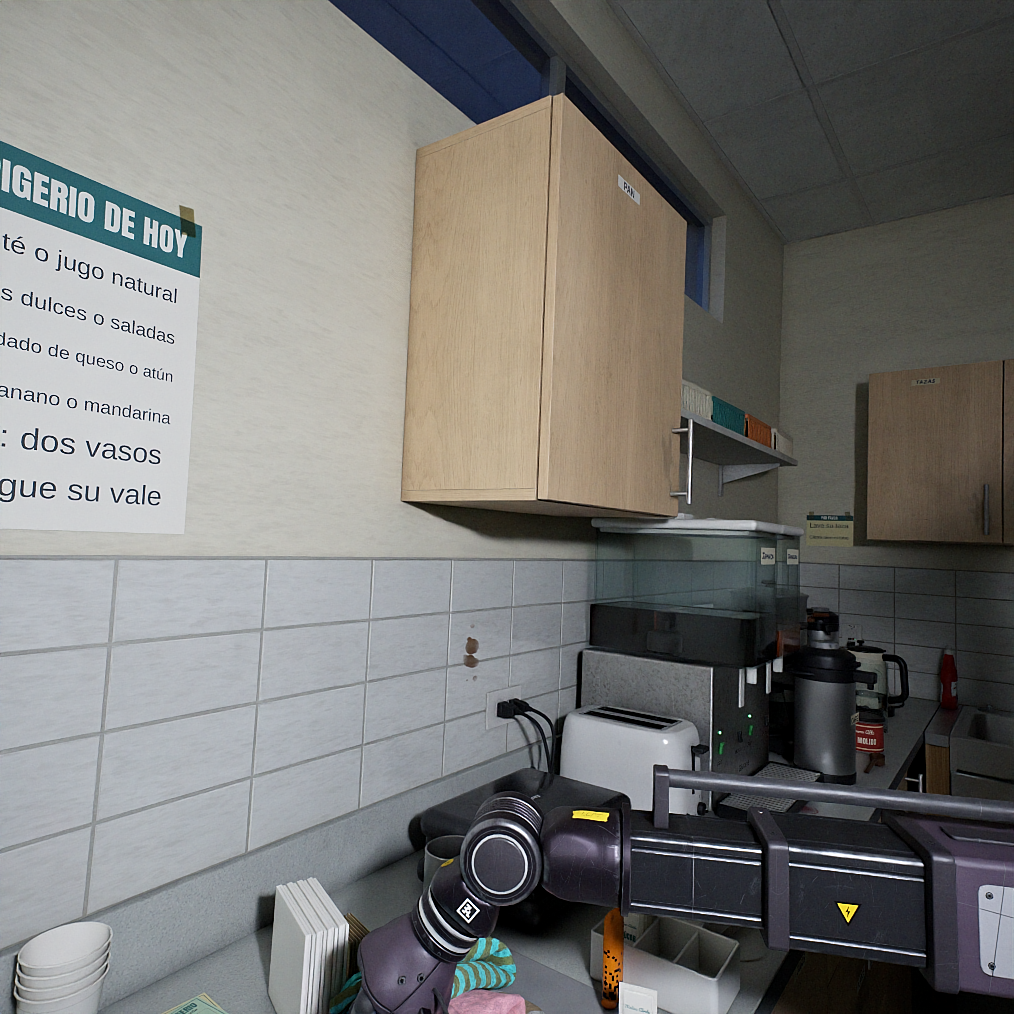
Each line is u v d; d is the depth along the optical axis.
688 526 1.499
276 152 1.020
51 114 0.790
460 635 1.339
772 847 0.548
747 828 0.597
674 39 1.955
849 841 0.562
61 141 0.797
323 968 0.757
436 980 0.590
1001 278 2.715
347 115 1.127
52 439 0.784
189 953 0.897
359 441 1.142
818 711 1.692
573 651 1.679
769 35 1.934
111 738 0.830
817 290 3.091
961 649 2.696
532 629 1.538
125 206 0.849
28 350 0.767
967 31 1.905
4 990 0.741
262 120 1.002
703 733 1.446
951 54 1.994
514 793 0.640
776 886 0.545
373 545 1.166
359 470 1.142
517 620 1.492
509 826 0.580
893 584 2.838
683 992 0.826
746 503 2.768
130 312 0.852
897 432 2.585
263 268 1.000
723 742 1.468
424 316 1.212
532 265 1.085
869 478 2.626
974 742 2.183
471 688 1.366
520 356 1.086
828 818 0.608
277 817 1.011
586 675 1.611
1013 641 2.609
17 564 0.753
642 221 1.305
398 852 1.190
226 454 0.952
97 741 0.817
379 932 0.616
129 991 0.839
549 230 1.073
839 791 0.574
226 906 0.936
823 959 1.227
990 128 2.323
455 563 1.327
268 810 0.999
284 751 1.020
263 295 0.999
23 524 0.762
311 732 1.058
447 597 1.309
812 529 3.030
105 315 0.829
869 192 2.727
